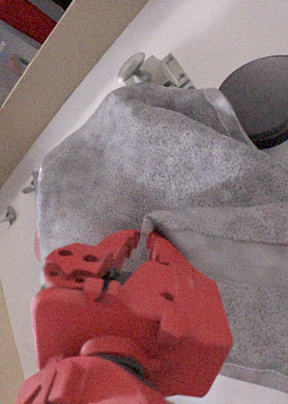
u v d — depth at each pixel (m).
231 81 0.136
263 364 0.108
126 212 0.176
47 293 0.081
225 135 0.130
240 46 0.155
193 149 0.143
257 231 0.117
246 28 0.153
